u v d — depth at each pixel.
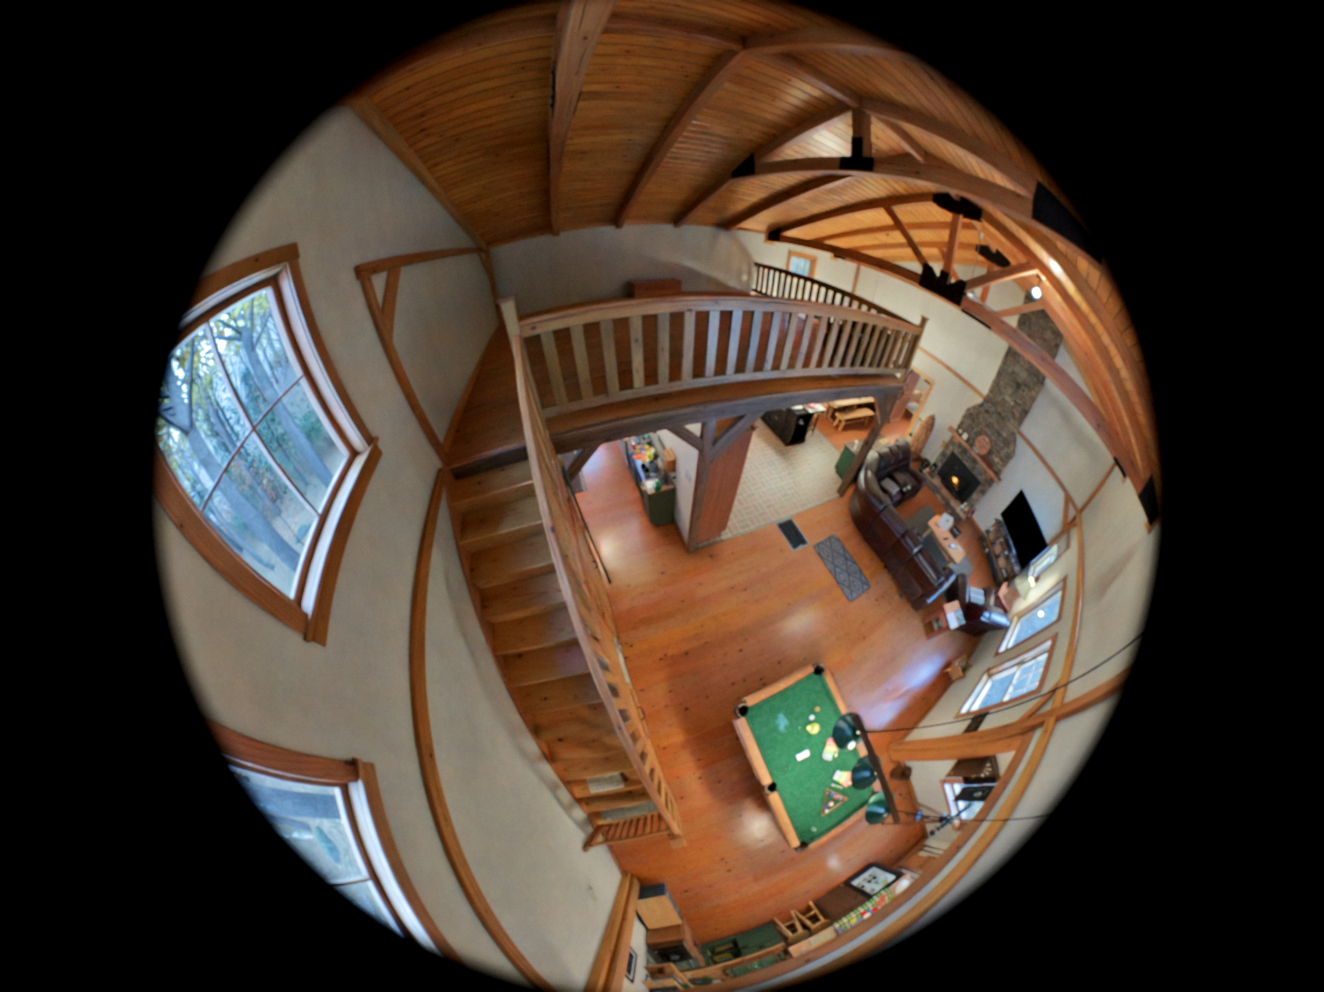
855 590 3.954
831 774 1.763
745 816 1.977
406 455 1.496
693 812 2.089
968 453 4.259
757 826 1.844
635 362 2.067
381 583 1.005
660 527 4.915
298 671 0.311
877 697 2.766
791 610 3.865
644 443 4.954
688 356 2.161
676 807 2.056
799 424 5.981
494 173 1.577
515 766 1.401
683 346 2.085
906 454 4.859
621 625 3.829
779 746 2.111
